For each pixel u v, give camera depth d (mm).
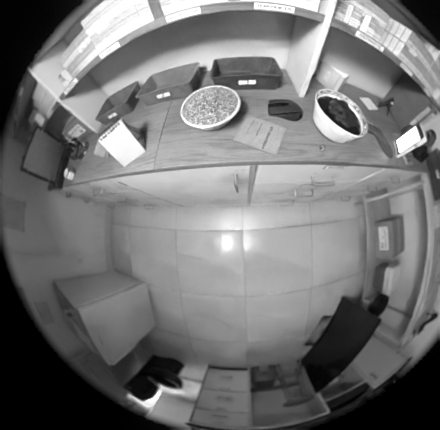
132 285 825
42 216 278
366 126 251
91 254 753
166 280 1024
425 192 341
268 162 321
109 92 364
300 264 1038
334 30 188
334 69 302
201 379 604
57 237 408
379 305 648
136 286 830
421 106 163
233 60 358
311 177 456
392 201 934
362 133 256
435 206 262
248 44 317
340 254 1032
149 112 376
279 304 951
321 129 301
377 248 824
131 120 375
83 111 264
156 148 334
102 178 332
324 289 957
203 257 1080
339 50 265
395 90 279
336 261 1019
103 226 1028
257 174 428
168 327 876
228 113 281
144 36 198
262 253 1078
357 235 1062
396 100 301
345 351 378
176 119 356
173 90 336
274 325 890
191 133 340
